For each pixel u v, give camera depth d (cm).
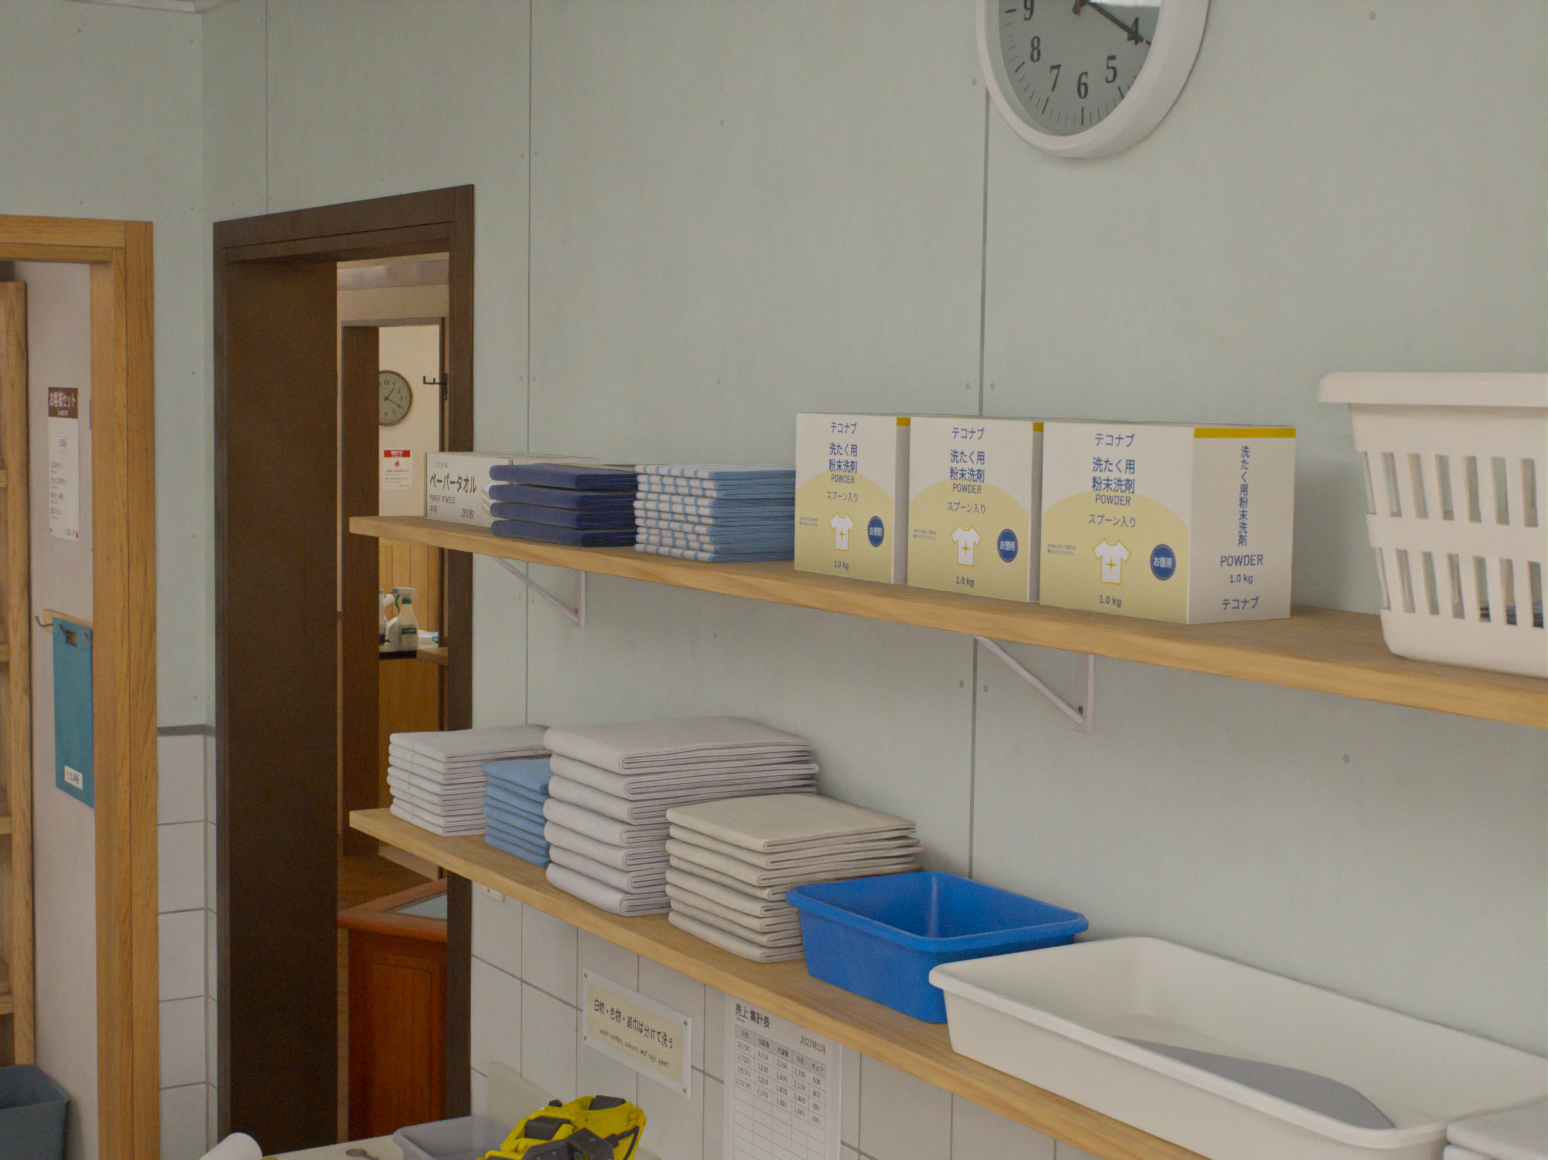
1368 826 170.9
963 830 212.9
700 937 209.6
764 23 237.1
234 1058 385.4
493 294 292.7
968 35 208.4
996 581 177.2
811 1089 235.2
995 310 206.4
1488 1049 158.1
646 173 258.7
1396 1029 164.9
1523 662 132.0
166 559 386.2
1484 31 159.6
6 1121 457.5
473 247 296.8
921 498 185.1
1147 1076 156.3
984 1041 171.9
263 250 359.8
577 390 274.3
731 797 223.7
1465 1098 159.3
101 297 382.8
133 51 376.8
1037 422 173.3
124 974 387.3
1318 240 173.2
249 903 384.7
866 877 207.0
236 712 381.0
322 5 337.8
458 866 244.3
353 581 869.5
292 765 386.8
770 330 238.0
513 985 294.2
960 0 209.3
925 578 185.0
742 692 244.9
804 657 234.5
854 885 202.0
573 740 224.8
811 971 197.1
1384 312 168.0
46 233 371.1
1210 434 159.6
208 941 394.5
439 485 262.2
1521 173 157.3
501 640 294.0
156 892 389.1
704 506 208.5
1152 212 188.6
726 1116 249.7
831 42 226.9
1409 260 165.9
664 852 220.0
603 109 266.7
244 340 376.8
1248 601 162.9
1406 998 168.3
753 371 241.0
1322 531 173.8
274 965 387.9
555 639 281.2
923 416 186.3
